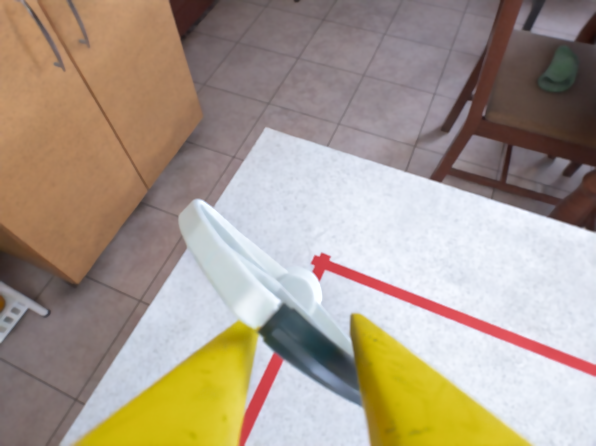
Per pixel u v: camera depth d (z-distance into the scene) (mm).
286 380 518
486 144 1655
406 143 1668
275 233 629
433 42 1996
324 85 1857
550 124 1076
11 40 848
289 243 619
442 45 1983
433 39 2008
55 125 1018
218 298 577
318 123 1738
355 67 1915
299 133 1711
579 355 525
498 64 987
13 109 902
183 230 165
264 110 1785
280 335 119
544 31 2020
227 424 93
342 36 2037
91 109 1108
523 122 1090
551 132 1074
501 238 614
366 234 624
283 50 1992
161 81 1342
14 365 1251
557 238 612
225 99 1827
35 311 1281
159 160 1479
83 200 1194
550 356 525
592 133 1057
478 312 557
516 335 540
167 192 1572
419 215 639
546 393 502
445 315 556
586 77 1165
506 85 1153
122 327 1304
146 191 1466
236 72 1918
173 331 554
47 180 1051
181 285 588
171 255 1432
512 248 605
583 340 534
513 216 634
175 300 577
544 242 609
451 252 605
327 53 1973
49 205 1084
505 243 610
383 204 651
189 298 578
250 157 707
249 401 507
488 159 1616
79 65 1025
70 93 1028
